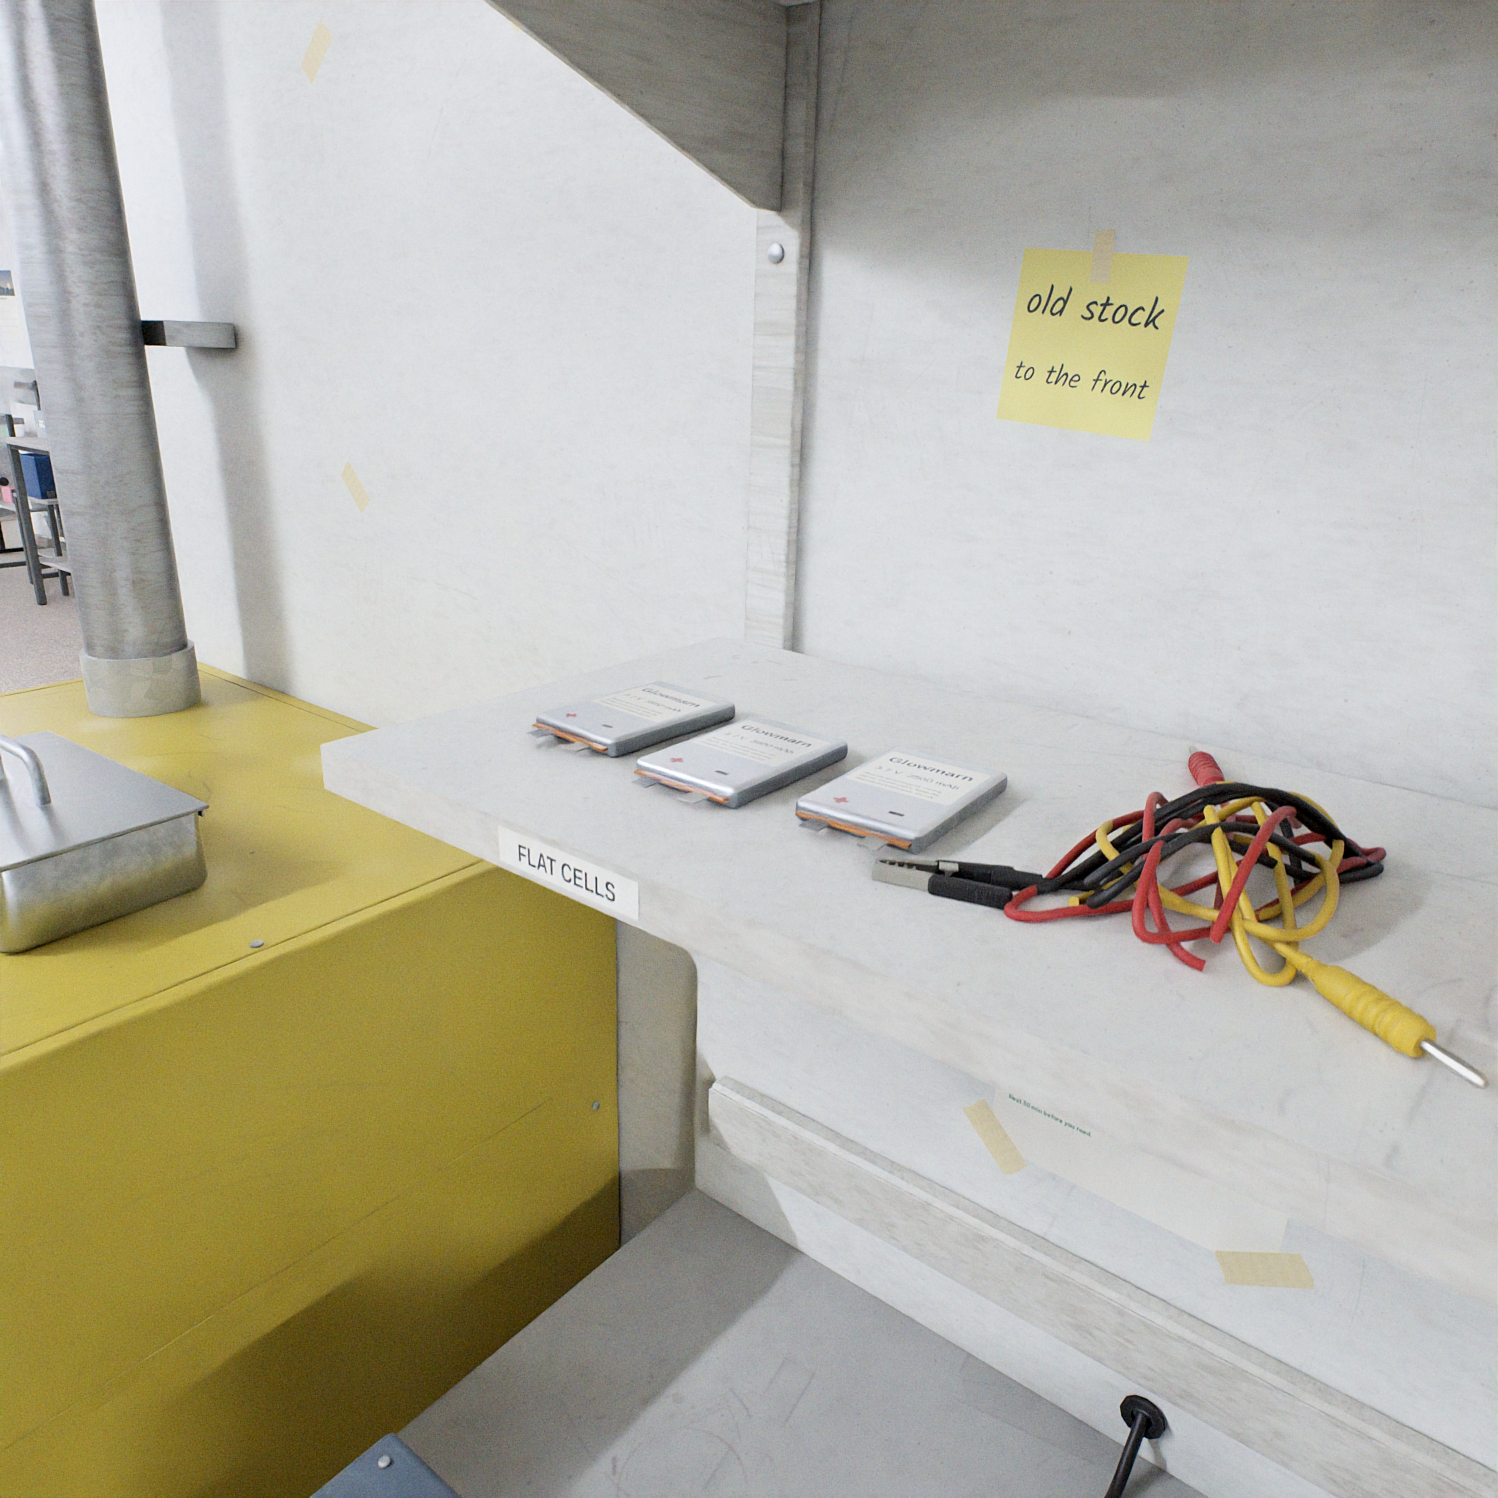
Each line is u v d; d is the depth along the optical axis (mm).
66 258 834
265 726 940
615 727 474
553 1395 632
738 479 647
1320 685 481
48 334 850
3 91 795
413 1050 684
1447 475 434
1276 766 481
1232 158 452
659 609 713
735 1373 649
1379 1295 502
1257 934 319
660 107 493
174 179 933
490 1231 781
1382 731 471
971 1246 623
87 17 810
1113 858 339
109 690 941
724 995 722
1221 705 509
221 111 868
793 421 601
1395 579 454
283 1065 612
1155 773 468
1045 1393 639
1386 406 441
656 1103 844
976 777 431
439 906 674
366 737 479
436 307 771
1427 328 426
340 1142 656
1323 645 477
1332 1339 522
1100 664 540
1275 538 478
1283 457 468
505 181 702
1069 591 541
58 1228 532
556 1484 582
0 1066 498
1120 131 475
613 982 825
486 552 804
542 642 791
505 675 827
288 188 840
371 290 810
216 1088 582
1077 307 504
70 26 798
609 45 463
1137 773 467
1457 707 451
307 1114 632
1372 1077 271
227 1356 628
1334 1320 519
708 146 521
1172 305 479
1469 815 434
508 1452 598
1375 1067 275
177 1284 591
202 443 1014
